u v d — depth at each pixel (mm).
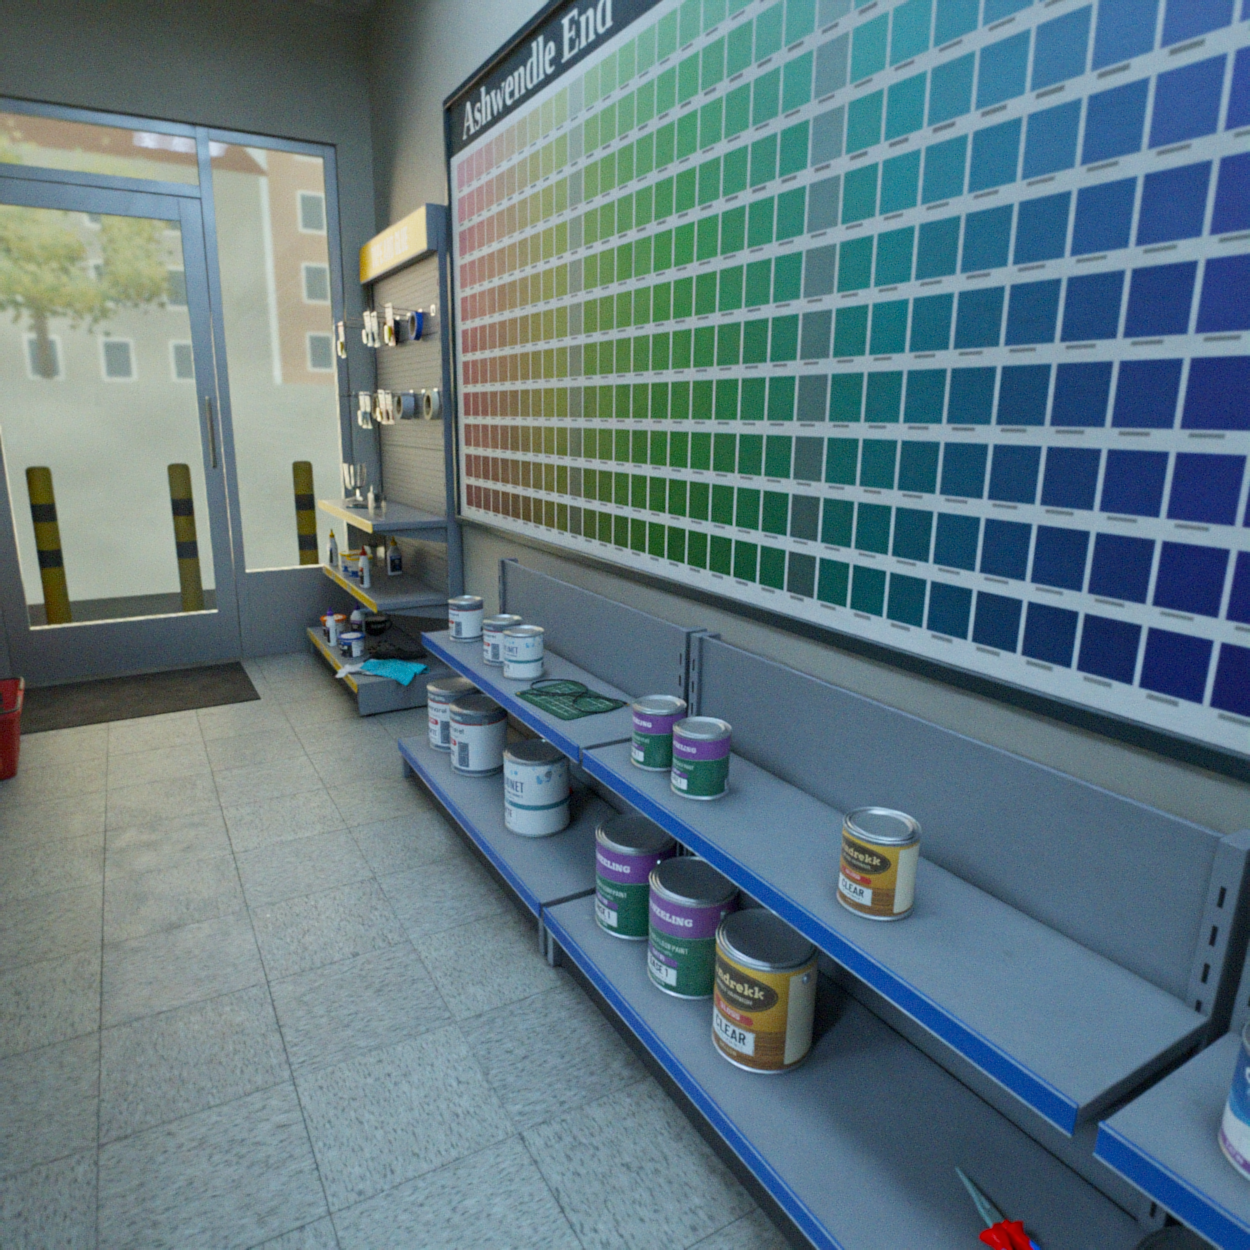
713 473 1824
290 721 3235
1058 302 1120
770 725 1638
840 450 1494
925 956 1087
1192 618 1018
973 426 1255
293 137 3683
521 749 2133
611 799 2255
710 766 1513
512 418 2720
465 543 3318
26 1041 1563
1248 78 903
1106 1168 1115
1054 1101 865
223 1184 1279
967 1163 1172
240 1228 1209
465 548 3324
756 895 1278
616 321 2102
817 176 1468
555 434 2464
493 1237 1204
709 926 1472
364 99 3790
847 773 1468
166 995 1699
